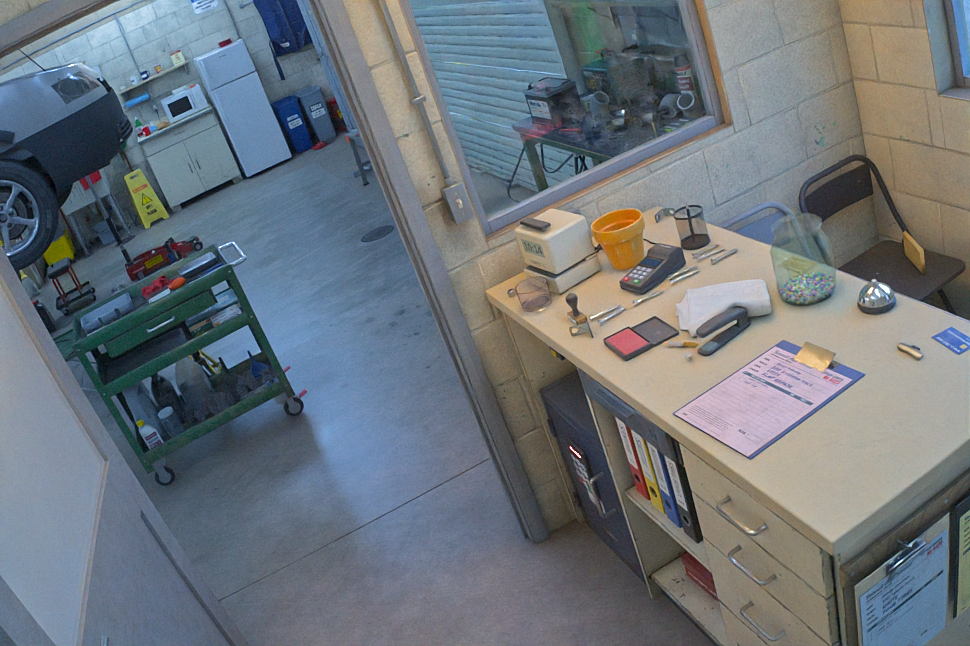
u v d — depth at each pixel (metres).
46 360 1.984
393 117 2.253
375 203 6.935
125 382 3.765
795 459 1.463
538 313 2.268
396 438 3.748
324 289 5.623
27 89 4.315
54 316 7.441
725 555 1.733
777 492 1.409
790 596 1.512
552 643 2.466
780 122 2.738
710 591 2.279
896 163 2.806
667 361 1.870
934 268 2.653
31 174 4.446
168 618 2.042
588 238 2.314
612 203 2.588
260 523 3.506
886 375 1.567
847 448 1.437
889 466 1.361
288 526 3.425
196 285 3.787
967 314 2.797
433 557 2.982
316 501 3.519
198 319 4.049
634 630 2.406
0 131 4.297
